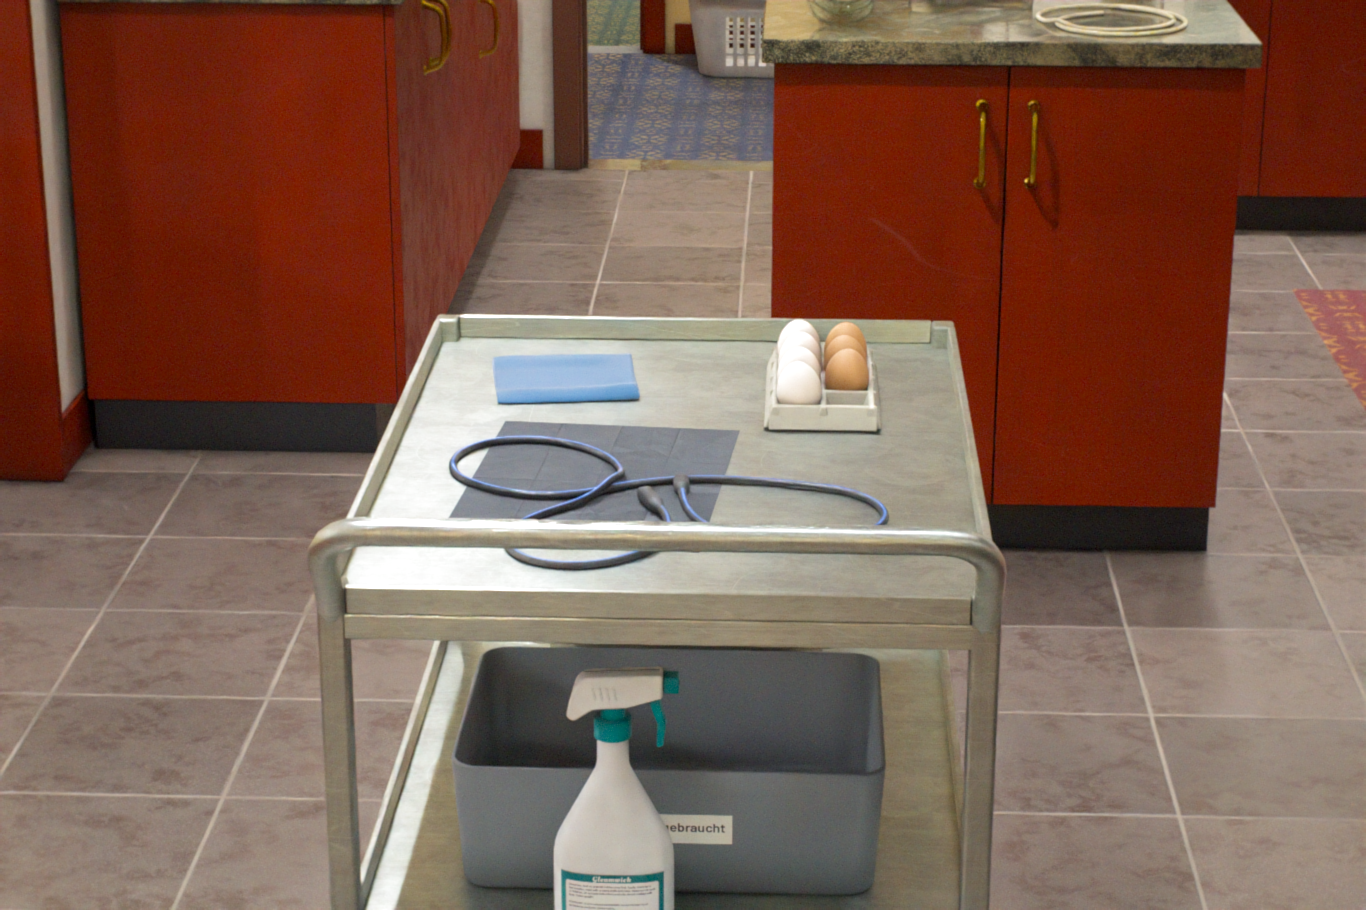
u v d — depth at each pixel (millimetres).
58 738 4017
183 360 5164
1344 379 5652
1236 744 4003
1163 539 4731
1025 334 4558
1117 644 4350
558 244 6657
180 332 5146
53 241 5017
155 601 4513
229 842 3708
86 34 4967
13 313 4953
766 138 7753
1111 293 4529
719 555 2409
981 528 2407
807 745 2776
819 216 4507
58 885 3593
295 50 4960
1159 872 3631
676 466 2628
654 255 6563
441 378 2889
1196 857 3671
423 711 2904
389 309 5114
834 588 2337
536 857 2535
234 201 5058
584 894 2406
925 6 4615
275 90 4986
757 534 2182
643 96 8289
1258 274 6411
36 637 4370
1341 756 3966
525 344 3005
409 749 2801
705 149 7622
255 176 5041
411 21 5155
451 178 5787
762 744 2778
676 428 2735
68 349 5132
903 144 4461
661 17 8869
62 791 3853
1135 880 3610
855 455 2660
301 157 5025
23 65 4802
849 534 2179
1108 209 4482
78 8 4952
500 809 2517
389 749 3983
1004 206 4500
